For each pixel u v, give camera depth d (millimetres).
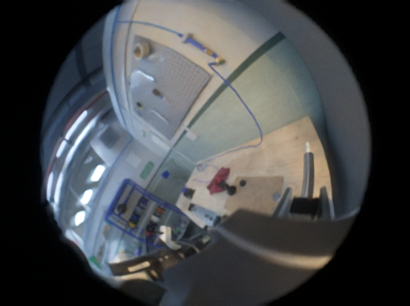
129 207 1404
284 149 349
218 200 510
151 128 1137
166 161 2122
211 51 278
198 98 548
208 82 441
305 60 124
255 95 393
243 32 184
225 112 553
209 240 216
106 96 1376
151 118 901
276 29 109
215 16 150
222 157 801
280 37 130
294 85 253
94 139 1282
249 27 155
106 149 1441
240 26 164
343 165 103
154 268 76
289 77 243
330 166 278
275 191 281
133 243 1047
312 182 57
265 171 380
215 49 289
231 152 732
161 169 2040
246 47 236
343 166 102
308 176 64
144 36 253
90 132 1199
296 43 91
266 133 529
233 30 190
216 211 461
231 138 704
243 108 480
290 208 60
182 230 1483
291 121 385
